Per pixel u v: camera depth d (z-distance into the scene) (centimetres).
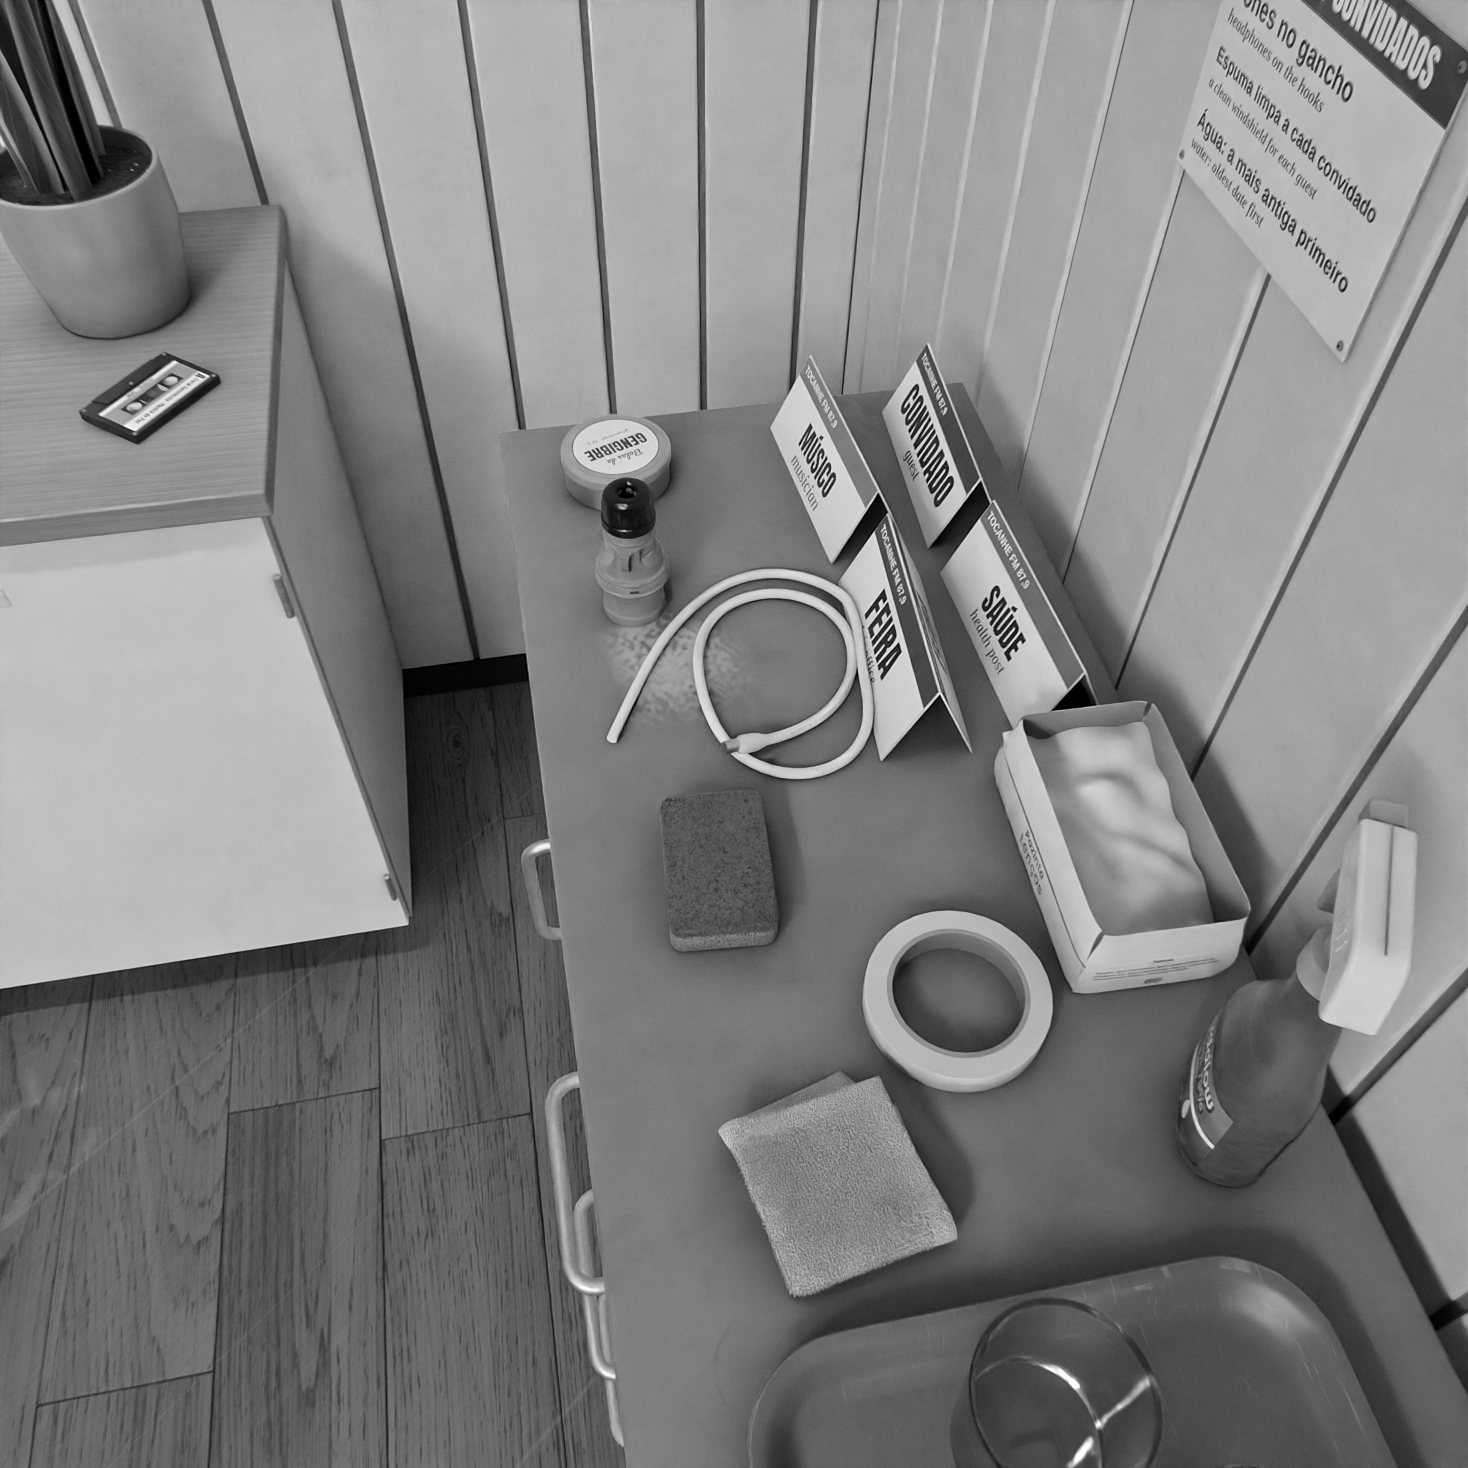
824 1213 65.2
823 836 82.2
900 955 74.9
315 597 127.1
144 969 167.1
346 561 150.5
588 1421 134.7
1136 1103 71.2
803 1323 63.9
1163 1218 67.3
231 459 108.0
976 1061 70.8
